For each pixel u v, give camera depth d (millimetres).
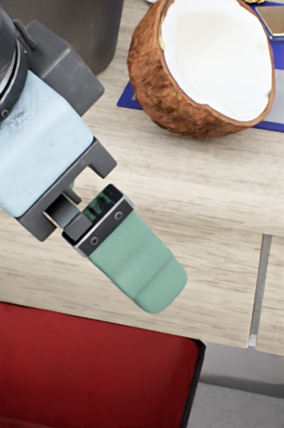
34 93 430
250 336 845
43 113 422
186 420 1196
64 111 424
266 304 797
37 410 1429
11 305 1358
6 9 757
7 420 1445
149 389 1373
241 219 723
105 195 454
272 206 711
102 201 453
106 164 453
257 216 719
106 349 1358
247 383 1559
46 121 422
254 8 957
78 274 825
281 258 770
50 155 431
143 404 1386
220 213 725
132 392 1381
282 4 967
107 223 450
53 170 436
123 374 1370
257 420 1473
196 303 813
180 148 756
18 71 430
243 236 768
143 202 735
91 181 735
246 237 767
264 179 727
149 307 504
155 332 1329
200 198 722
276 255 770
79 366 1380
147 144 758
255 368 1539
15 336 1379
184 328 830
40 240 453
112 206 449
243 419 1473
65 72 456
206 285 801
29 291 847
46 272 831
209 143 763
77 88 464
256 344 822
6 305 1359
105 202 452
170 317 827
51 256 821
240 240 770
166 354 1341
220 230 769
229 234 770
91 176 733
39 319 1358
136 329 1333
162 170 731
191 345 1320
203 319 820
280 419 1476
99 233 451
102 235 452
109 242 459
